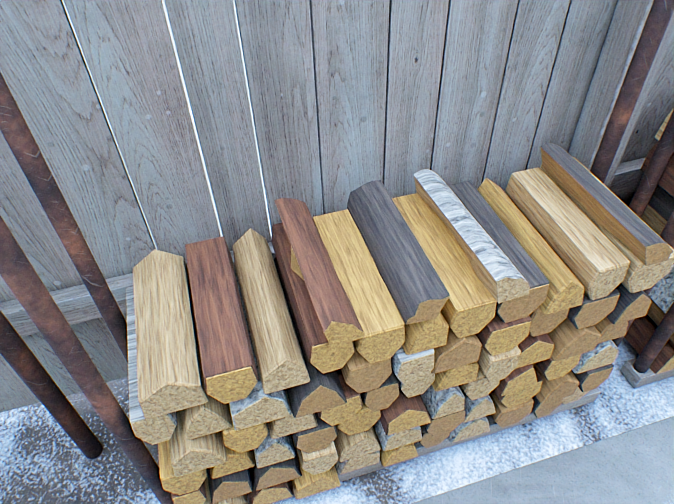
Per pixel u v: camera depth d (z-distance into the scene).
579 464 1.301
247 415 0.923
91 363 0.788
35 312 0.673
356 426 1.106
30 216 1.025
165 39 0.878
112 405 0.857
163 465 1.004
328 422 1.030
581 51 1.140
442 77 1.084
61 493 1.290
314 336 0.872
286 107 1.027
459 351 0.987
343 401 0.970
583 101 1.238
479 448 1.338
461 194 1.117
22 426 1.417
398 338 0.904
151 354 0.875
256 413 0.927
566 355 1.128
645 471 1.285
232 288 0.951
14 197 0.989
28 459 1.352
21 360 1.046
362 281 0.954
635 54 0.988
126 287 1.164
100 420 1.422
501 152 1.272
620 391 1.437
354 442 1.137
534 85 1.165
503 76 1.131
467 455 1.326
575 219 1.052
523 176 1.154
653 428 1.360
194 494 1.062
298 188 1.168
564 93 1.205
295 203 1.027
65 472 1.326
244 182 1.116
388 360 0.945
